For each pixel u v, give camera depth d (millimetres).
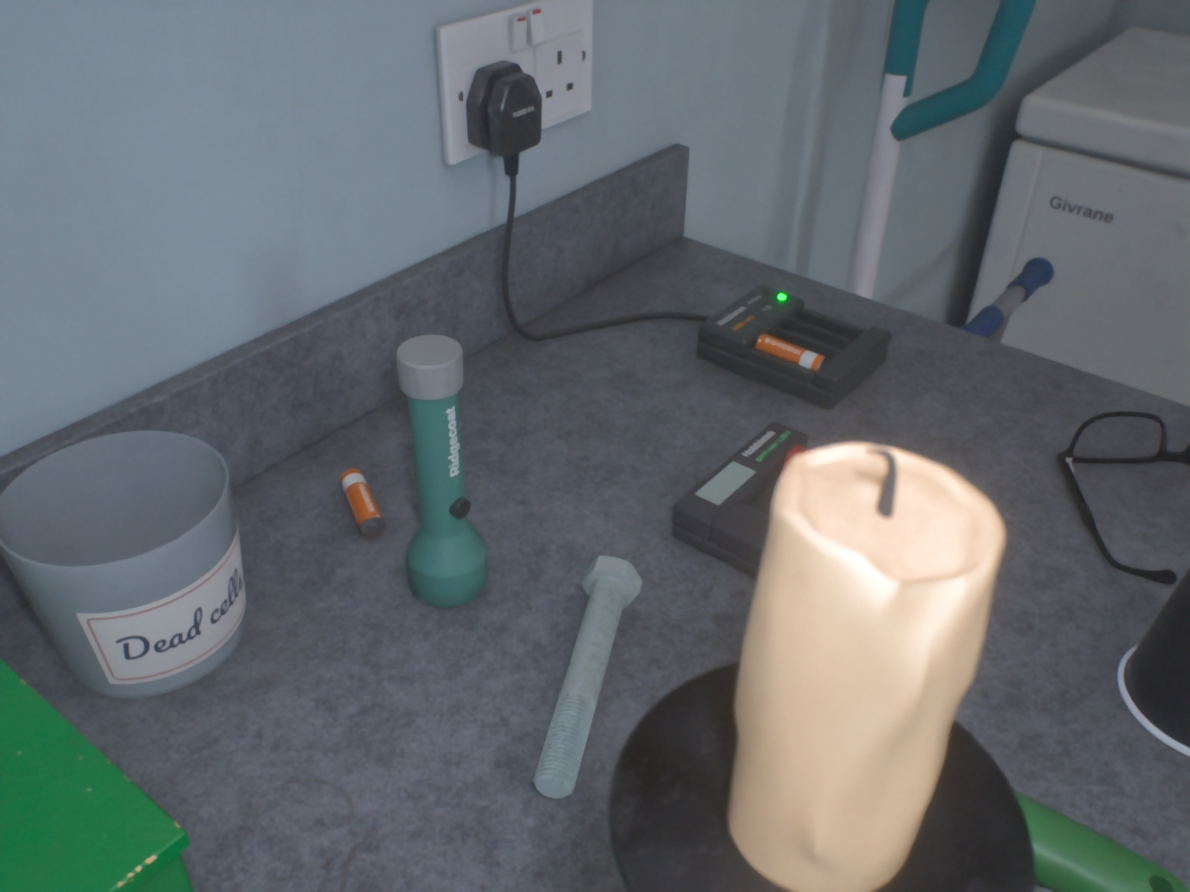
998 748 486
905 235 1421
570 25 720
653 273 869
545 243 776
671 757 192
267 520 606
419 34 629
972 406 717
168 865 363
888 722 146
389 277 680
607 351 766
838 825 160
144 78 506
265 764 471
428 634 536
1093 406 720
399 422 688
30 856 338
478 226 735
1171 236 1419
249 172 572
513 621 545
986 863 175
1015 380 745
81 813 351
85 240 513
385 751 477
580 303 825
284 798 456
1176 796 466
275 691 504
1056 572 583
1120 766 479
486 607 553
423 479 516
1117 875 409
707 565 582
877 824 162
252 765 470
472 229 732
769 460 622
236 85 546
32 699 390
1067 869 413
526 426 687
